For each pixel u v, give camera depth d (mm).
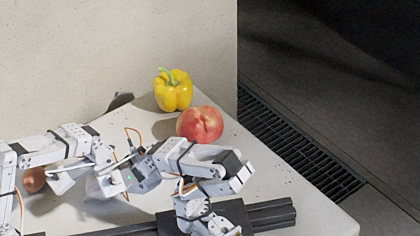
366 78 2807
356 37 3019
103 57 1427
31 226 1200
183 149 1001
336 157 2484
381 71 2839
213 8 1561
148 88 1573
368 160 2463
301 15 3154
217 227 1041
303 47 2972
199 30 1573
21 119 1376
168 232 1128
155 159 999
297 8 3198
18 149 955
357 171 2426
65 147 1000
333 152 2498
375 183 2381
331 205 1221
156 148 1024
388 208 2297
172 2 1466
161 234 1125
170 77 1373
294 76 2826
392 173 2413
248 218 1146
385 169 2428
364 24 3092
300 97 2727
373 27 3074
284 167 1293
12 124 1367
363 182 2386
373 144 2523
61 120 1451
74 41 1351
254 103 2716
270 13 3171
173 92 1359
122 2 1375
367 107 2675
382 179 2393
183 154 980
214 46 1640
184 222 1077
